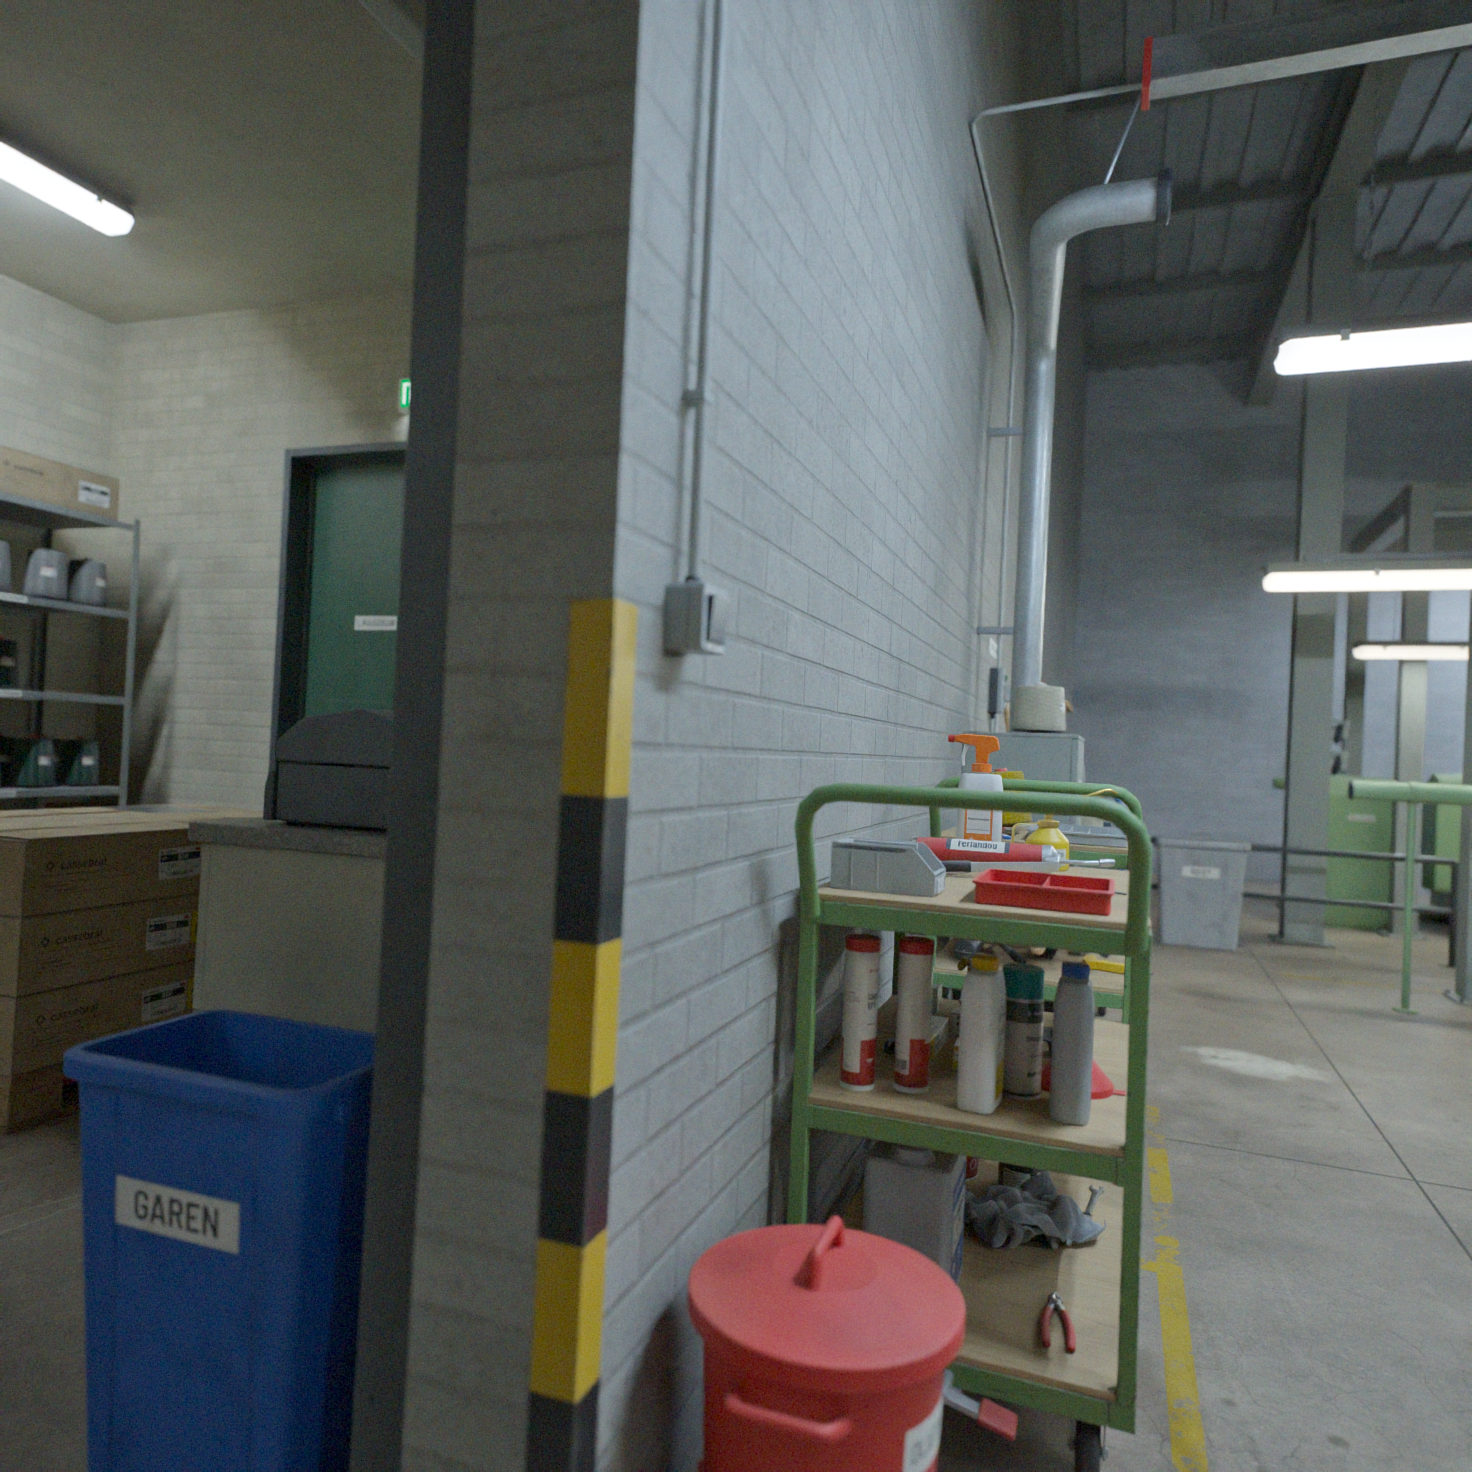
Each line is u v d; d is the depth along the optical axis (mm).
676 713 1224
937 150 2610
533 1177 1078
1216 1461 1635
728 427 1345
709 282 1205
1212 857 6249
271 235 4420
